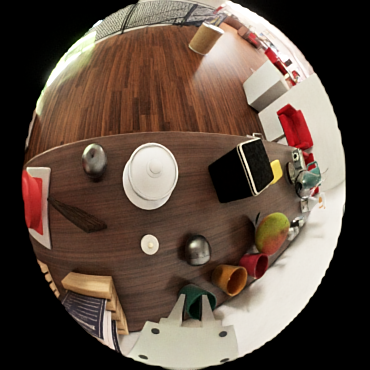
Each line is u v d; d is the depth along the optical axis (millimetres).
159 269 296
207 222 366
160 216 324
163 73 1552
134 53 1460
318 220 526
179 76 1639
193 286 316
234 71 2284
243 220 414
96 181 280
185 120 1513
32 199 128
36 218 145
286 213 536
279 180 547
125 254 275
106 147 302
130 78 1359
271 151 560
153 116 1376
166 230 322
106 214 277
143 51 1527
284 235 304
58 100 914
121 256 270
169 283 296
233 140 462
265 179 293
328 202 619
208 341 51
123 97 1285
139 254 287
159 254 304
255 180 277
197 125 1561
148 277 282
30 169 162
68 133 981
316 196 1118
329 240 231
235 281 364
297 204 613
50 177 221
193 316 293
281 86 1450
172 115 1463
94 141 292
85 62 1121
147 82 1433
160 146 279
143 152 262
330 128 716
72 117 1014
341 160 541
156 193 259
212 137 427
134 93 1343
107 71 1254
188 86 1652
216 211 382
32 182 141
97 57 1215
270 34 4130
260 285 356
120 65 1339
